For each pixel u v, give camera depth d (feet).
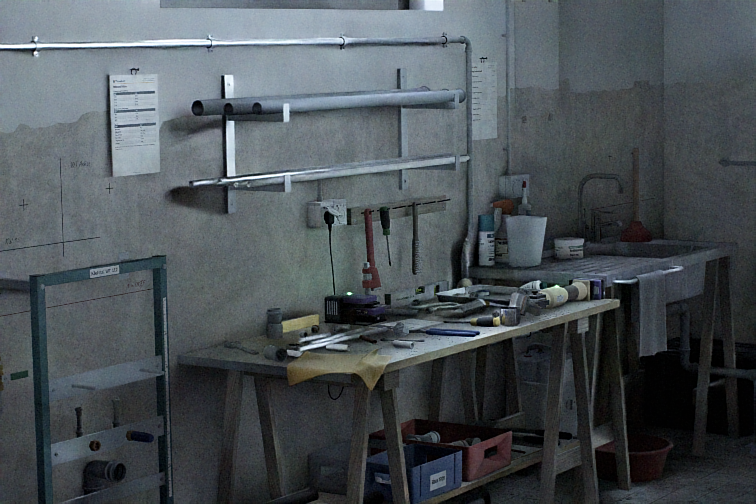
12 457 16.561
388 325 19.600
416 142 21.848
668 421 26.432
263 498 19.715
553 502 22.322
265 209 19.476
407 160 21.189
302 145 19.962
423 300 21.520
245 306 19.279
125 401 17.792
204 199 18.626
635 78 26.614
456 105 21.061
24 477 16.701
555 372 20.670
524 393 23.644
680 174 27.404
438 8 22.234
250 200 19.254
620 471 22.824
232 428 18.331
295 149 19.860
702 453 24.647
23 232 16.528
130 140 17.598
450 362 22.756
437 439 20.528
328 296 19.946
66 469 17.155
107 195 17.424
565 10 24.752
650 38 26.955
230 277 19.044
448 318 20.114
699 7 26.948
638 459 23.123
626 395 26.905
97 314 17.397
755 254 26.847
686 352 25.625
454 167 21.129
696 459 24.467
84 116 17.105
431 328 19.104
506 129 23.482
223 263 18.936
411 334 19.054
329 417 20.658
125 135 17.536
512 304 19.755
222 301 18.955
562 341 20.648
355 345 18.418
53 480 17.017
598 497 21.565
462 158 21.372
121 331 17.691
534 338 24.504
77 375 16.488
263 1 20.056
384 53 21.197
